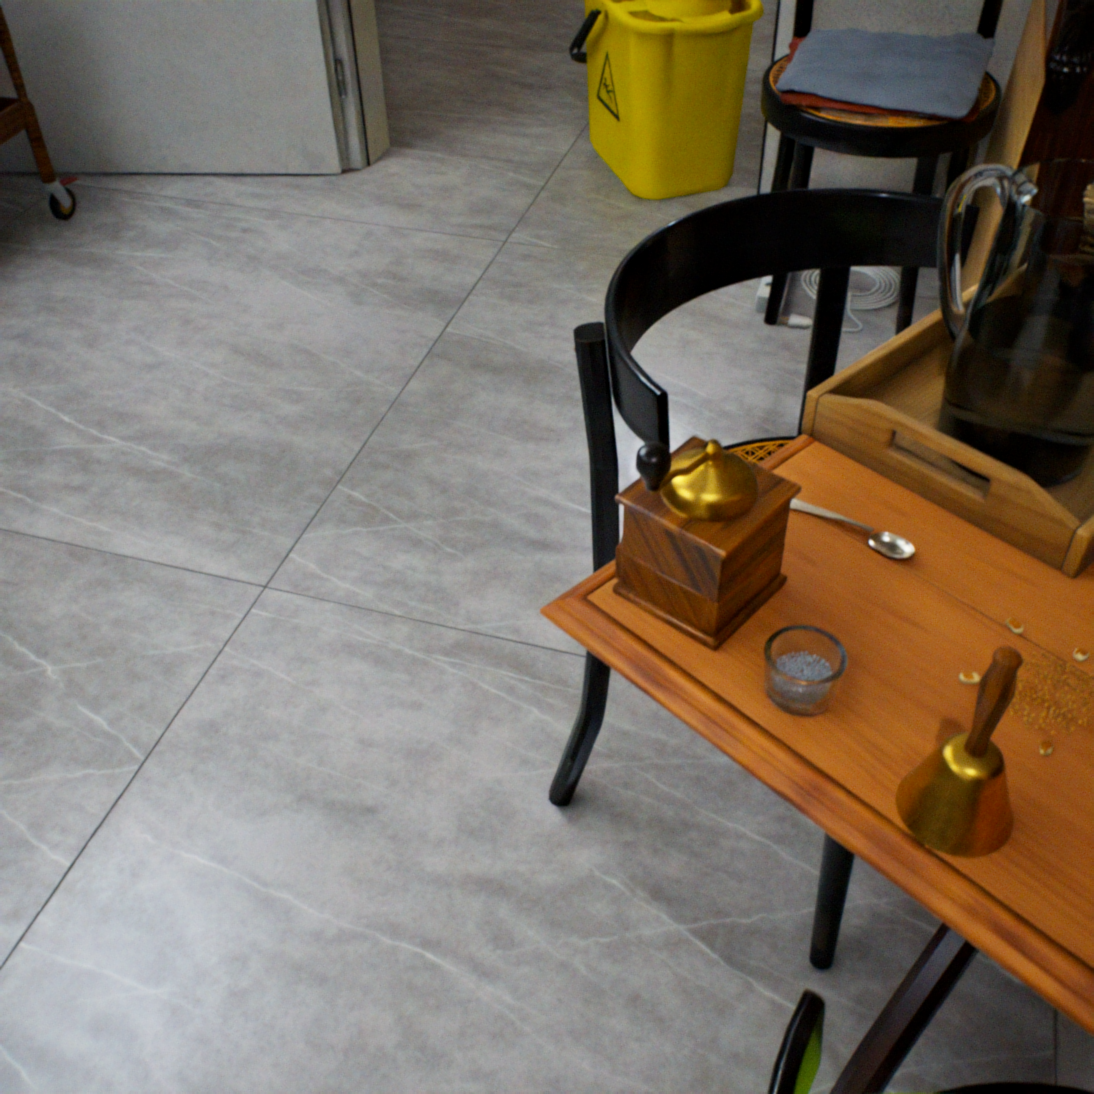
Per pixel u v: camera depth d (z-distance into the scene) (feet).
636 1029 4.438
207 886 4.932
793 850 5.000
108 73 9.511
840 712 2.399
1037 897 2.079
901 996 3.619
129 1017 4.516
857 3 8.089
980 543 2.766
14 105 8.714
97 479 6.986
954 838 2.133
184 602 6.197
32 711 5.664
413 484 6.887
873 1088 3.625
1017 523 2.710
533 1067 4.340
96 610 6.167
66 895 4.915
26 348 8.078
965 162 8.097
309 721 5.580
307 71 9.399
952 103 6.872
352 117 9.774
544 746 5.440
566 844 5.046
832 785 2.267
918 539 2.782
